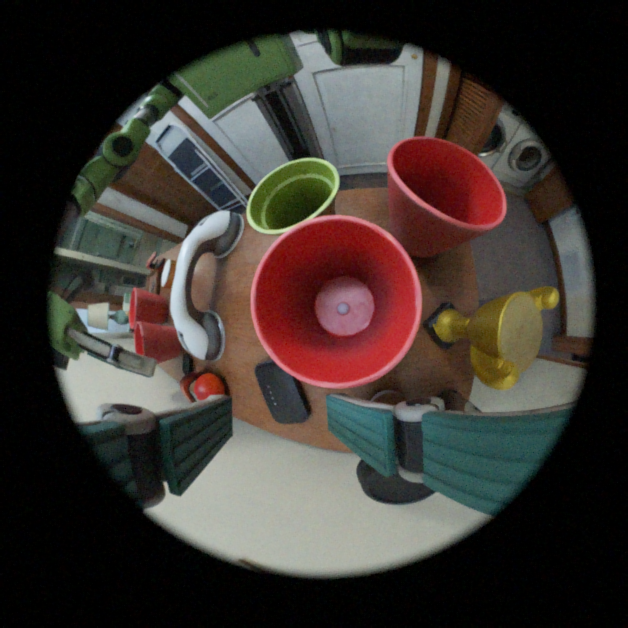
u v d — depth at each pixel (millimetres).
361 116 520
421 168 101
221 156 734
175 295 159
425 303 149
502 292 676
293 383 168
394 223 126
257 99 220
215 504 56
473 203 86
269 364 178
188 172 725
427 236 96
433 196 127
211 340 200
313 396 173
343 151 823
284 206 158
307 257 120
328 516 69
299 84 315
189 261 169
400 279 83
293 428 176
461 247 140
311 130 406
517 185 535
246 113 454
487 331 54
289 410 165
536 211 455
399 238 140
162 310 275
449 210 122
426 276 151
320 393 171
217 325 215
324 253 122
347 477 127
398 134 601
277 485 108
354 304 162
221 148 670
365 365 84
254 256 216
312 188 143
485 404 204
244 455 148
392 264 86
